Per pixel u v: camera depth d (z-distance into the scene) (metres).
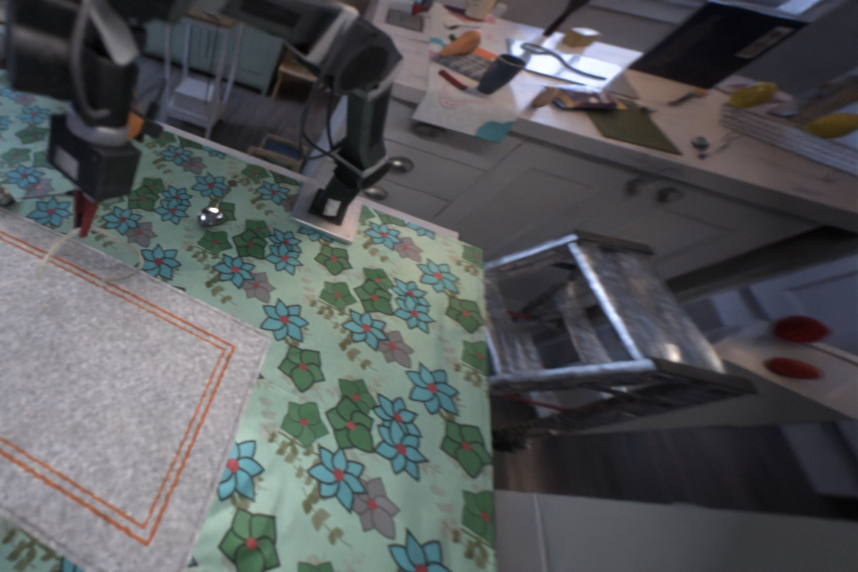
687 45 1.023
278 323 0.549
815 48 1.627
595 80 1.024
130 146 0.322
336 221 0.665
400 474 0.439
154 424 0.446
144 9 0.227
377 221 0.701
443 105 0.910
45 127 0.790
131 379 0.476
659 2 1.707
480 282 0.631
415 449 0.458
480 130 0.901
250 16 0.269
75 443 0.426
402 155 1.103
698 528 0.293
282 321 0.552
